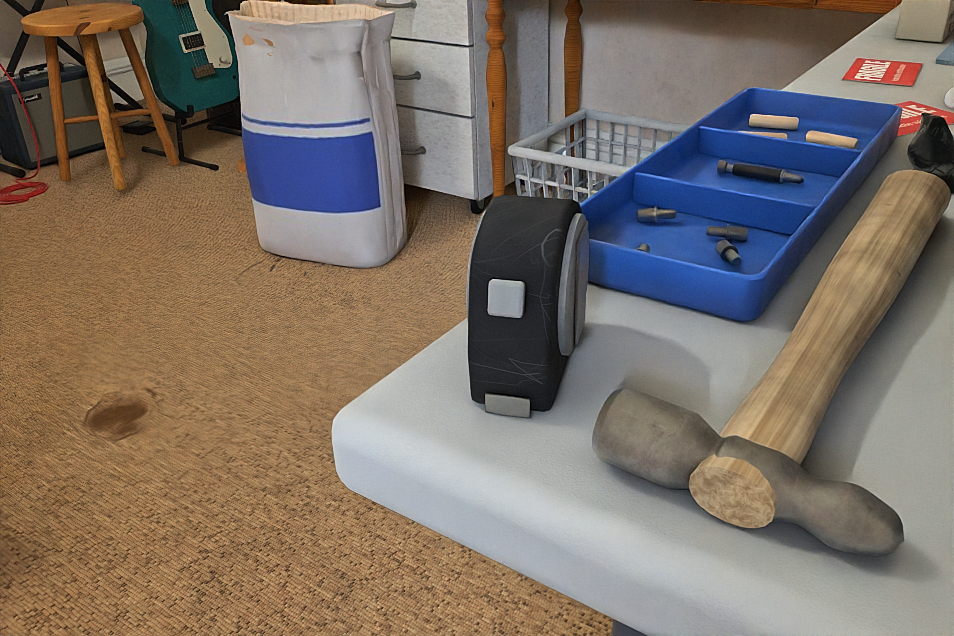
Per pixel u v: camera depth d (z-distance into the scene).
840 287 0.334
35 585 1.218
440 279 2.000
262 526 1.307
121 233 2.291
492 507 0.277
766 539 0.249
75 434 1.524
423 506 0.297
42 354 1.765
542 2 2.238
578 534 0.261
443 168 2.237
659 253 0.409
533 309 0.287
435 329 1.803
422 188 2.507
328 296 1.945
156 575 1.227
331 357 1.720
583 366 0.332
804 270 0.395
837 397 0.309
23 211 2.449
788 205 0.415
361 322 1.838
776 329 0.351
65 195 2.548
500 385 0.302
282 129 1.914
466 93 2.093
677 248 0.413
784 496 0.243
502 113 2.020
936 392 0.310
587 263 0.333
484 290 0.290
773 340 0.344
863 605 0.228
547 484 0.273
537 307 0.287
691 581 0.242
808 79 0.678
